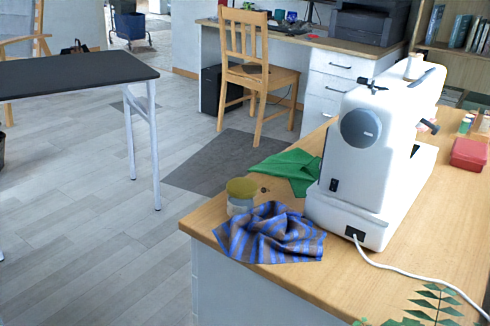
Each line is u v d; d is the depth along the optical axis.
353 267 0.726
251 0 3.338
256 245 0.745
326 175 0.754
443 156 1.151
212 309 0.903
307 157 1.067
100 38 4.780
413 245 0.790
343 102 0.681
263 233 0.777
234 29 2.557
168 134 2.874
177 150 2.665
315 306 0.699
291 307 0.738
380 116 0.648
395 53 2.543
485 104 2.340
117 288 1.591
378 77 0.768
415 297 0.669
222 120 2.947
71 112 3.129
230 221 0.797
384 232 0.724
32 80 1.525
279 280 0.699
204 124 3.065
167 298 1.562
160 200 2.147
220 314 0.890
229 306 0.857
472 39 2.304
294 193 0.930
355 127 0.654
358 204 0.736
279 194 0.926
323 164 0.752
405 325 0.452
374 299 0.661
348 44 2.447
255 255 0.730
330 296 0.662
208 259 0.838
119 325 1.438
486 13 2.370
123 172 2.378
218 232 0.776
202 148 2.711
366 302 0.654
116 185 2.250
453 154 1.082
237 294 0.823
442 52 2.356
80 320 1.445
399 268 0.729
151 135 1.849
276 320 0.779
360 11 2.549
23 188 2.167
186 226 0.807
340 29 2.516
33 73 1.601
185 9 3.799
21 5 3.042
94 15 4.612
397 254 0.763
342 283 0.689
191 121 3.102
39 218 1.948
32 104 3.231
